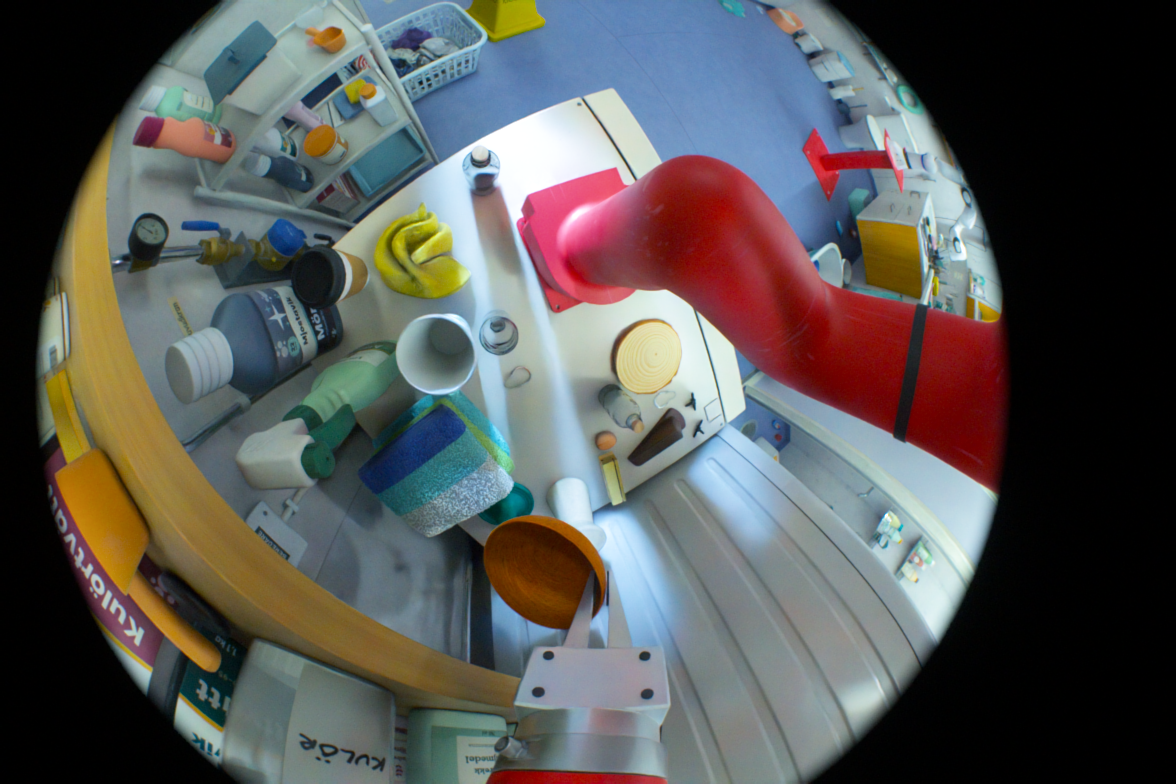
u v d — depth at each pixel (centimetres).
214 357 14.0
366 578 34.4
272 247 38.2
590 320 38.7
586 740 5.4
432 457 32.5
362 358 27.7
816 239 120.4
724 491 39.7
